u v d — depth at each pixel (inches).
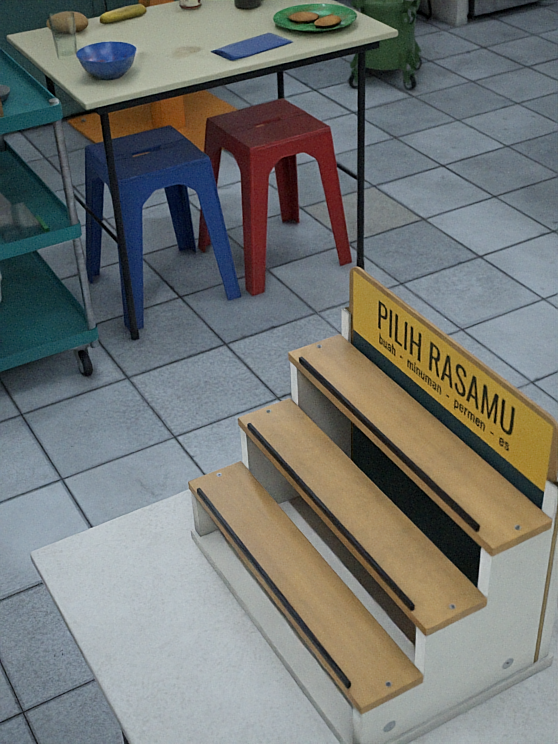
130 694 47.69
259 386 113.63
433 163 156.12
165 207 147.85
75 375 116.43
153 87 103.81
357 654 44.18
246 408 110.63
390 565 44.38
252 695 47.41
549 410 108.59
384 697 42.53
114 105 103.92
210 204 121.11
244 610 51.25
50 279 122.95
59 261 136.75
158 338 121.69
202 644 49.82
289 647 48.70
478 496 43.53
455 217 142.52
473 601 42.65
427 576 43.82
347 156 159.10
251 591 51.52
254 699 47.24
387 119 169.68
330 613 46.01
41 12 162.85
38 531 97.03
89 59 107.14
